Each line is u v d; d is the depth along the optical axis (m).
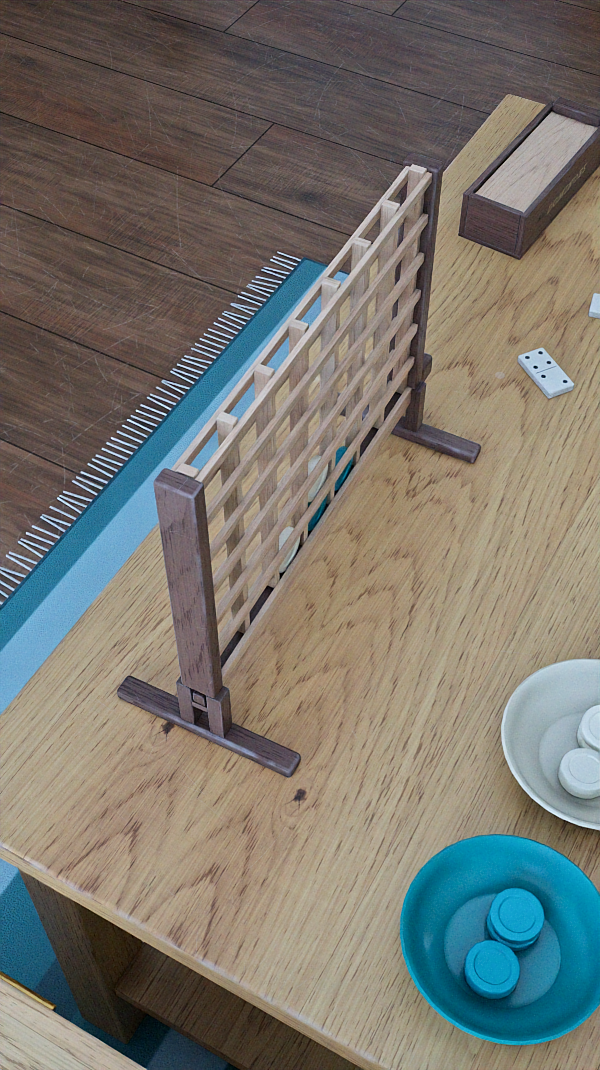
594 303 1.054
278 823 0.770
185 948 0.723
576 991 0.693
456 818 0.772
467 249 1.109
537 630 0.858
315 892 0.743
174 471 0.623
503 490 0.936
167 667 0.841
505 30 2.186
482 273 1.089
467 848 0.732
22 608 1.420
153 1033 1.130
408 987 0.708
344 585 0.882
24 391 1.642
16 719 0.816
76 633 0.858
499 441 0.967
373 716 0.817
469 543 0.905
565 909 0.724
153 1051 1.121
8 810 0.776
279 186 1.912
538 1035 0.666
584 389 1.002
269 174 1.931
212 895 0.742
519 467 0.950
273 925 0.731
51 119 2.023
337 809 0.776
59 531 1.497
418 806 0.777
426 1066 0.682
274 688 0.830
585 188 1.164
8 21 2.208
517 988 0.703
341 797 0.781
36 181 1.921
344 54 2.140
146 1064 1.114
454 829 0.768
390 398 0.882
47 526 1.501
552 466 0.951
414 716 0.817
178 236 1.839
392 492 0.935
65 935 0.947
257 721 0.815
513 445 0.964
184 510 0.624
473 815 0.773
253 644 0.803
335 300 0.705
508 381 1.007
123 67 2.116
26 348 1.692
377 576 0.887
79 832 0.767
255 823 0.770
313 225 1.854
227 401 0.656
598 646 0.850
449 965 0.711
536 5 2.237
